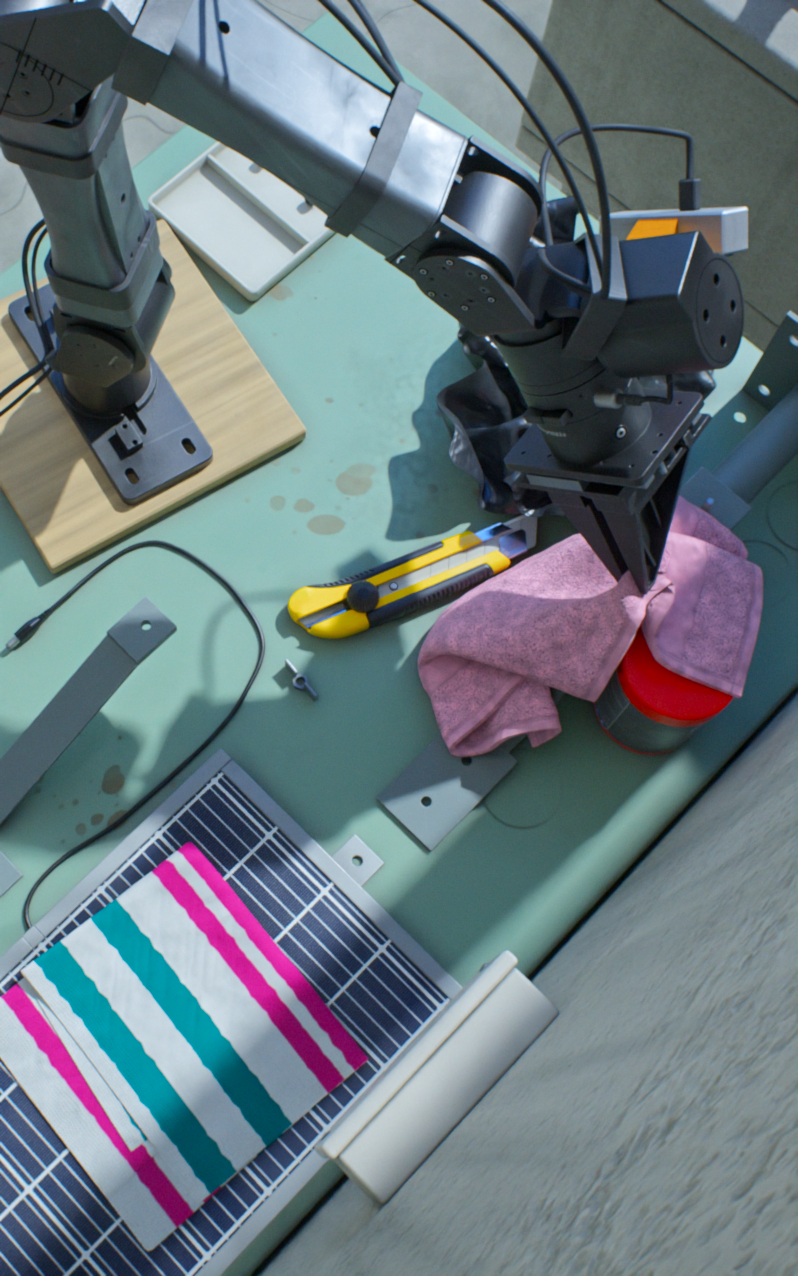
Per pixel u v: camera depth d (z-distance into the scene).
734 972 0.378
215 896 0.969
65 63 0.715
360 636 1.057
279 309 1.149
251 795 1.000
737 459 1.030
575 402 0.838
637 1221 0.262
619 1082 0.391
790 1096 0.244
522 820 1.011
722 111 1.256
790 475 1.100
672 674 0.947
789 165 1.241
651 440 0.853
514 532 1.069
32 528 1.070
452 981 0.958
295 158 0.733
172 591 1.069
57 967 0.953
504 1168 0.438
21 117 0.769
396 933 0.969
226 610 1.064
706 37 1.214
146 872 0.984
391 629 1.059
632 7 1.251
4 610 1.064
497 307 0.780
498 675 0.997
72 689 0.990
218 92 0.709
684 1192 0.251
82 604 1.066
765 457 1.028
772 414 1.043
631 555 0.907
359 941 0.968
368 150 0.737
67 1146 0.925
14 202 2.070
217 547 1.081
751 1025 0.312
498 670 0.999
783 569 1.074
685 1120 0.293
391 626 1.060
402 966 0.963
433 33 2.170
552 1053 0.566
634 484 0.839
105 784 1.020
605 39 1.302
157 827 0.993
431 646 1.009
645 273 0.761
